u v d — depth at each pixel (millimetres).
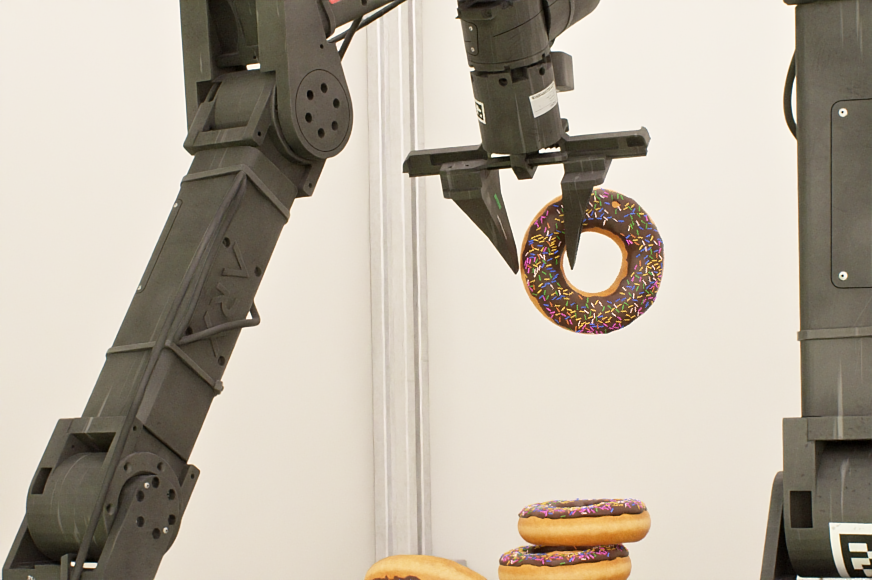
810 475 1014
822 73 1034
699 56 2082
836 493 1010
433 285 2225
